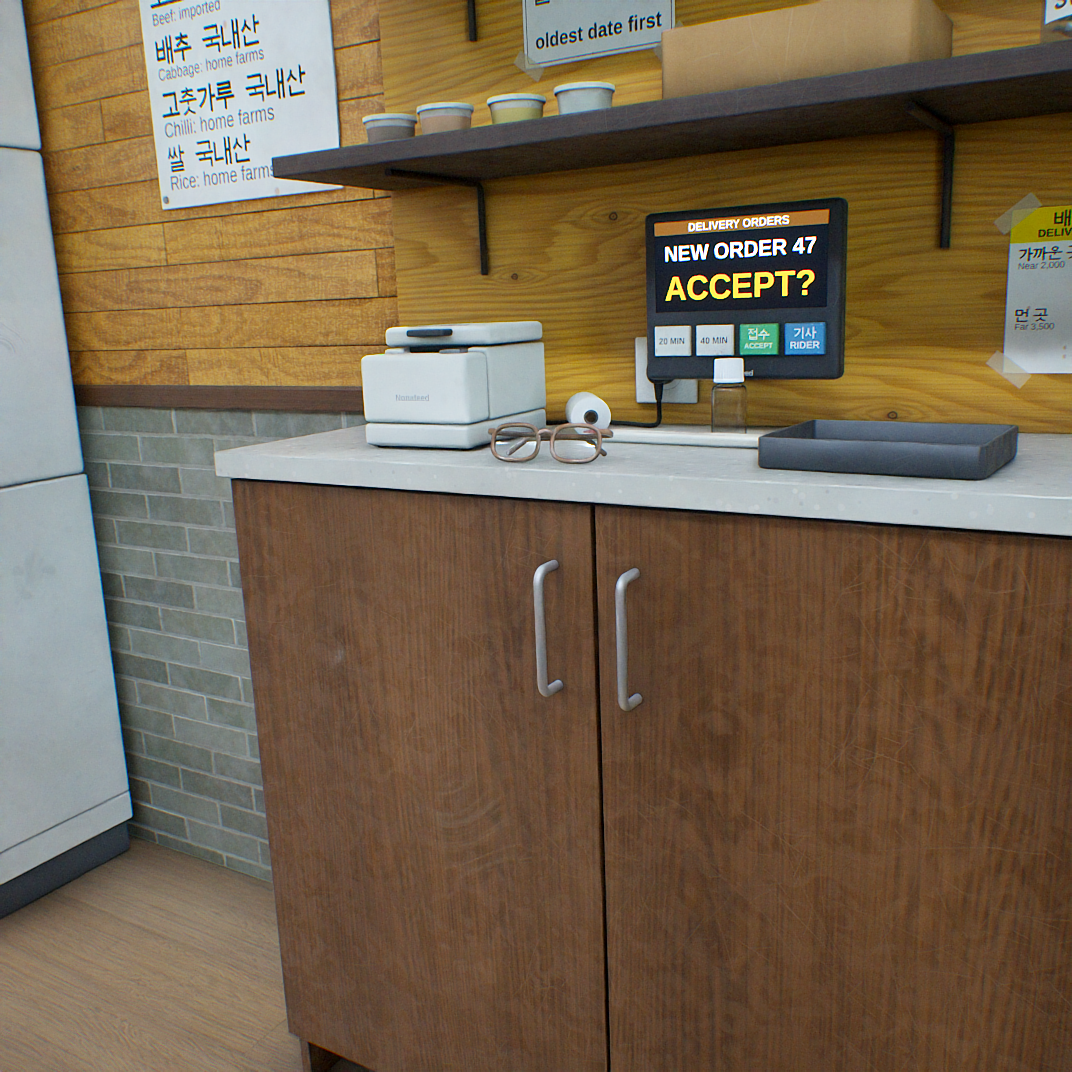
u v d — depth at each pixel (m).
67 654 1.959
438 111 1.203
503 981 1.199
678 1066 1.094
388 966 1.295
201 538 1.884
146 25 1.687
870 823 0.927
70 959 1.771
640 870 1.067
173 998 1.658
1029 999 0.886
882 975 0.952
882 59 0.940
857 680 0.906
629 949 1.095
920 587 0.862
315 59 1.528
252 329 1.713
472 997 1.230
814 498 0.882
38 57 1.844
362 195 1.543
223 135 1.650
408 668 1.174
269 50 1.568
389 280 1.550
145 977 1.714
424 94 1.430
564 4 1.298
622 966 1.105
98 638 2.015
